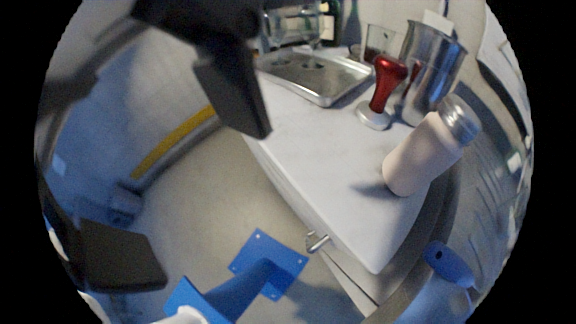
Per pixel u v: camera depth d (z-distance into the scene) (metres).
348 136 0.155
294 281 0.591
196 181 1.129
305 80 0.237
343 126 0.165
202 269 0.642
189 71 0.853
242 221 0.888
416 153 0.068
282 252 0.722
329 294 0.489
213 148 1.337
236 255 0.722
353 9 0.283
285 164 0.145
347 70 0.257
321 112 0.184
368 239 0.087
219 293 0.200
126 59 0.351
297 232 0.805
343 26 0.385
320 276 0.589
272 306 0.472
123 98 0.503
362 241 0.088
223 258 0.714
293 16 0.529
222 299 0.179
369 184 0.118
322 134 0.161
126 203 0.727
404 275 0.054
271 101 0.213
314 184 0.128
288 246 0.753
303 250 0.723
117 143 0.615
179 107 1.006
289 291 0.545
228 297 0.199
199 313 0.094
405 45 0.092
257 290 0.326
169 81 0.775
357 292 0.085
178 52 0.664
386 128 0.154
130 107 0.601
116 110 0.489
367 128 0.158
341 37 0.440
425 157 0.059
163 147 1.084
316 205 0.117
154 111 0.821
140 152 0.889
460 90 0.127
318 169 0.137
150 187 1.144
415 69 0.094
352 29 0.365
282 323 0.369
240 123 0.053
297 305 0.466
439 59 0.055
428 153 0.056
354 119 0.169
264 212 0.916
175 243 0.759
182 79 0.855
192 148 1.395
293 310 0.441
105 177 0.561
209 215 0.927
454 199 0.059
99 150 0.436
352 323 0.276
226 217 0.913
